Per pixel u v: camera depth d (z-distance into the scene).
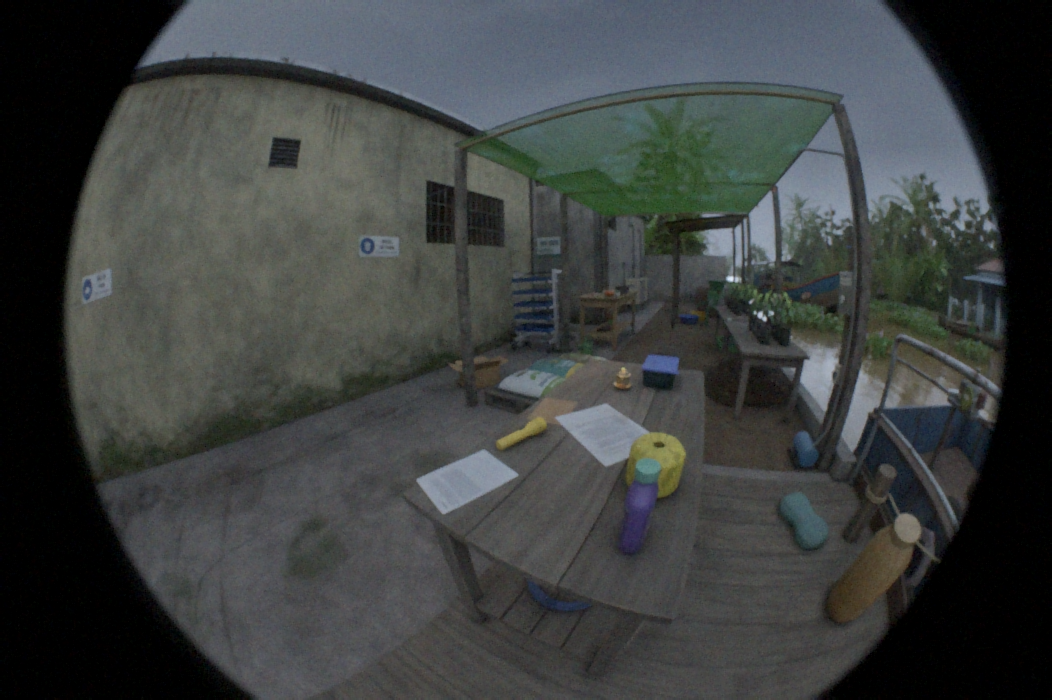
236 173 1.270
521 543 0.424
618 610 0.277
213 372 1.279
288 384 1.913
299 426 1.868
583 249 6.060
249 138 1.270
